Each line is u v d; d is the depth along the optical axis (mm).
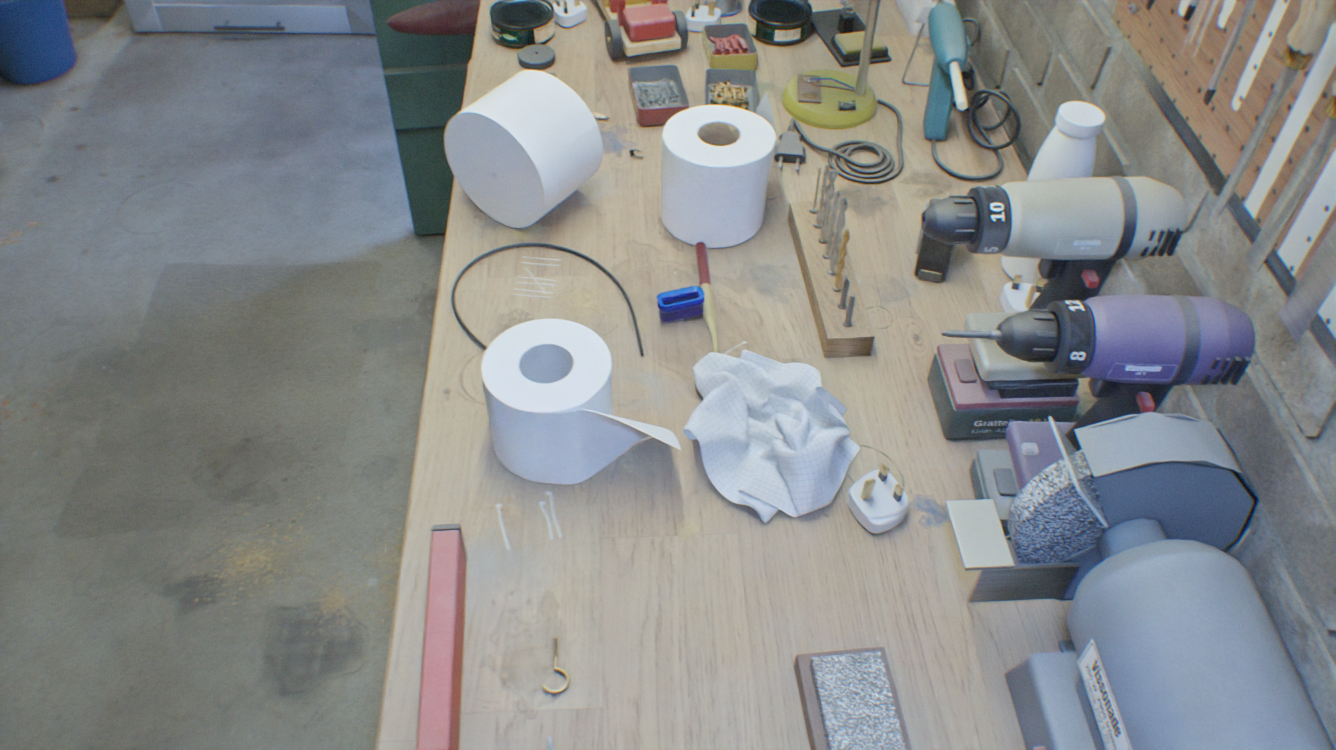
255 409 2103
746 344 986
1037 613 792
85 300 2318
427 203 2403
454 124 1047
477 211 1118
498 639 771
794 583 808
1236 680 559
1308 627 725
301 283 2365
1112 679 603
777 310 1019
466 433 907
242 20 3102
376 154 2711
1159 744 562
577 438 830
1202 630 581
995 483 839
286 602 1802
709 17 1380
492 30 1355
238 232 2487
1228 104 736
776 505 846
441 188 2378
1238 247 800
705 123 1057
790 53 1354
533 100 1033
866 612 791
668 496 864
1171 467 637
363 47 3084
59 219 2515
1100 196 751
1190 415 875
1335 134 598
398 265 2412
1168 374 697
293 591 1817
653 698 741
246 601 1802
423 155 2307
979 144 1208
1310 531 721
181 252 2435
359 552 1875
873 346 987
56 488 1960
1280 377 753
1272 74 684
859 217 1121
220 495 1955
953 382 890
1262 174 699
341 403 2118
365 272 2393
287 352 2215
